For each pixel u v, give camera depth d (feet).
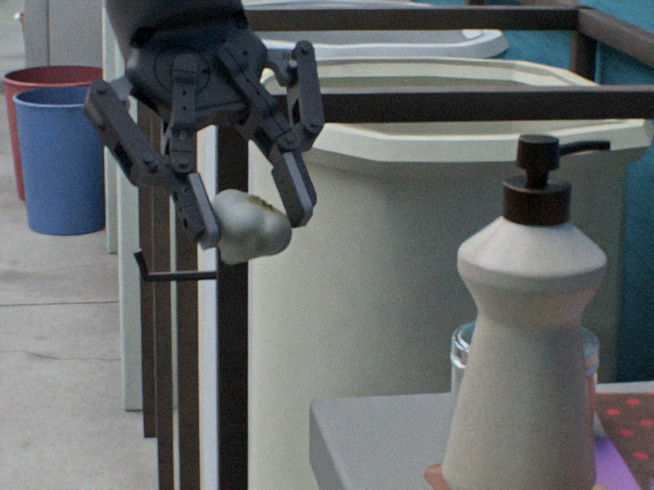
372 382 3.575
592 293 2.234
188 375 4.640
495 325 2.254
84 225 10.786
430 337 3.527
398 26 4.446
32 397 7.891
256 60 2.820
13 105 11.361
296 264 3.665
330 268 3.585
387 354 3.543
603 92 3.252
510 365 2.244
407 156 3.355
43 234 10.797
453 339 2.602
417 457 2.536
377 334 3.537
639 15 4.293
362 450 2.560
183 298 4.569
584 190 3.576
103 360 8.435
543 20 4.514
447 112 3.206
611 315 3.724
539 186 2.226
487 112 3.221
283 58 2.865
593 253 2.233
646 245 4.307
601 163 3.528
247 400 3.313
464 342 2.579
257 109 2.760
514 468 2.256
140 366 7.684
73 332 8.859
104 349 8.602
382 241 3.471
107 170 10.197
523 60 5.434
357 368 3.592
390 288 3.498
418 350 3.536
